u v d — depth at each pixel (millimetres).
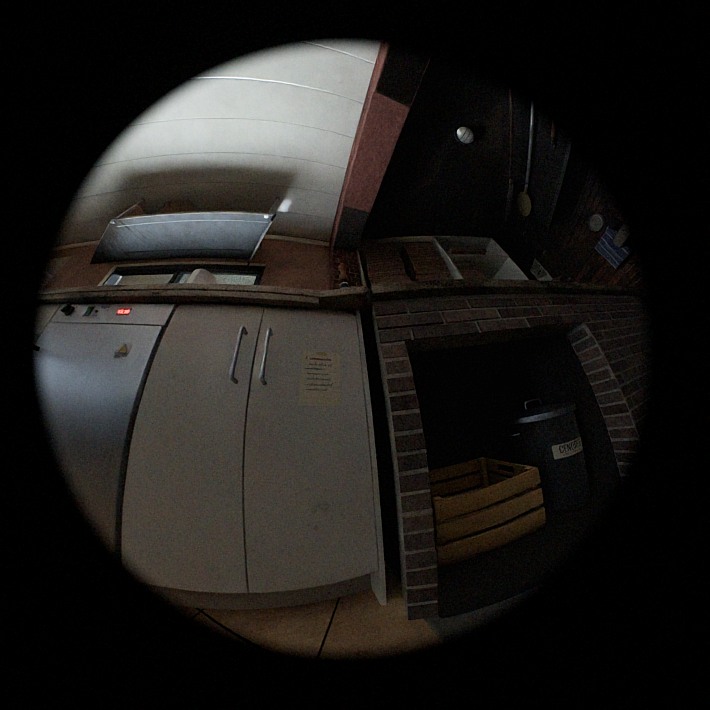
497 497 311
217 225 1002
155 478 212
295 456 326
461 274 1261
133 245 889
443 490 549
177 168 762
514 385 781
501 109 458
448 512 318
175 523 187
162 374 308
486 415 747
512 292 465
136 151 521
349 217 1164
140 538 144
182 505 210
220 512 229
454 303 477
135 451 218
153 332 336
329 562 231
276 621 150
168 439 257
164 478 220
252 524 236
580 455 286
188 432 279
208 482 249
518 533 248
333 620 164
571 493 254
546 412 385
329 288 1446
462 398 812
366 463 355
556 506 271
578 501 232
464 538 295
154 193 850
